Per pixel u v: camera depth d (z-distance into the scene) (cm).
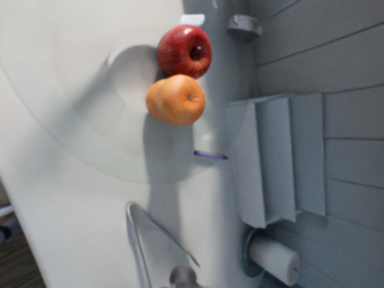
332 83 32.7
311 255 45.5
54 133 21.4
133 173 27.3
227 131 38.9
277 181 38.5
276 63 39.3
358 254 37.3
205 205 36.4
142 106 27.6
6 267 66.6
